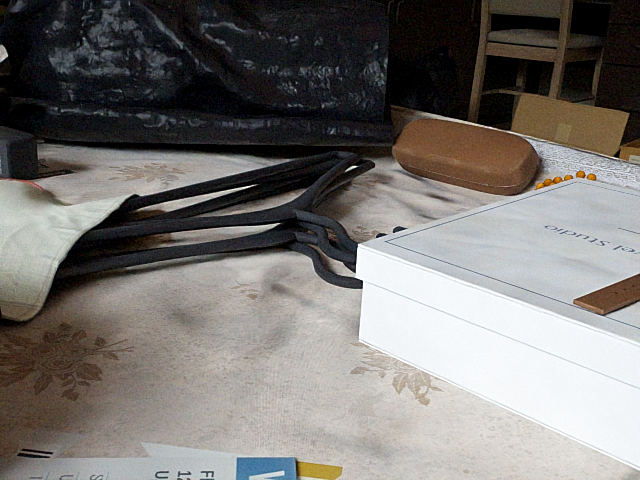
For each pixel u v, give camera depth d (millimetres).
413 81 2922
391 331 431
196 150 893
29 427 351
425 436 360
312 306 494
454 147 782
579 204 534
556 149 794
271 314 479
